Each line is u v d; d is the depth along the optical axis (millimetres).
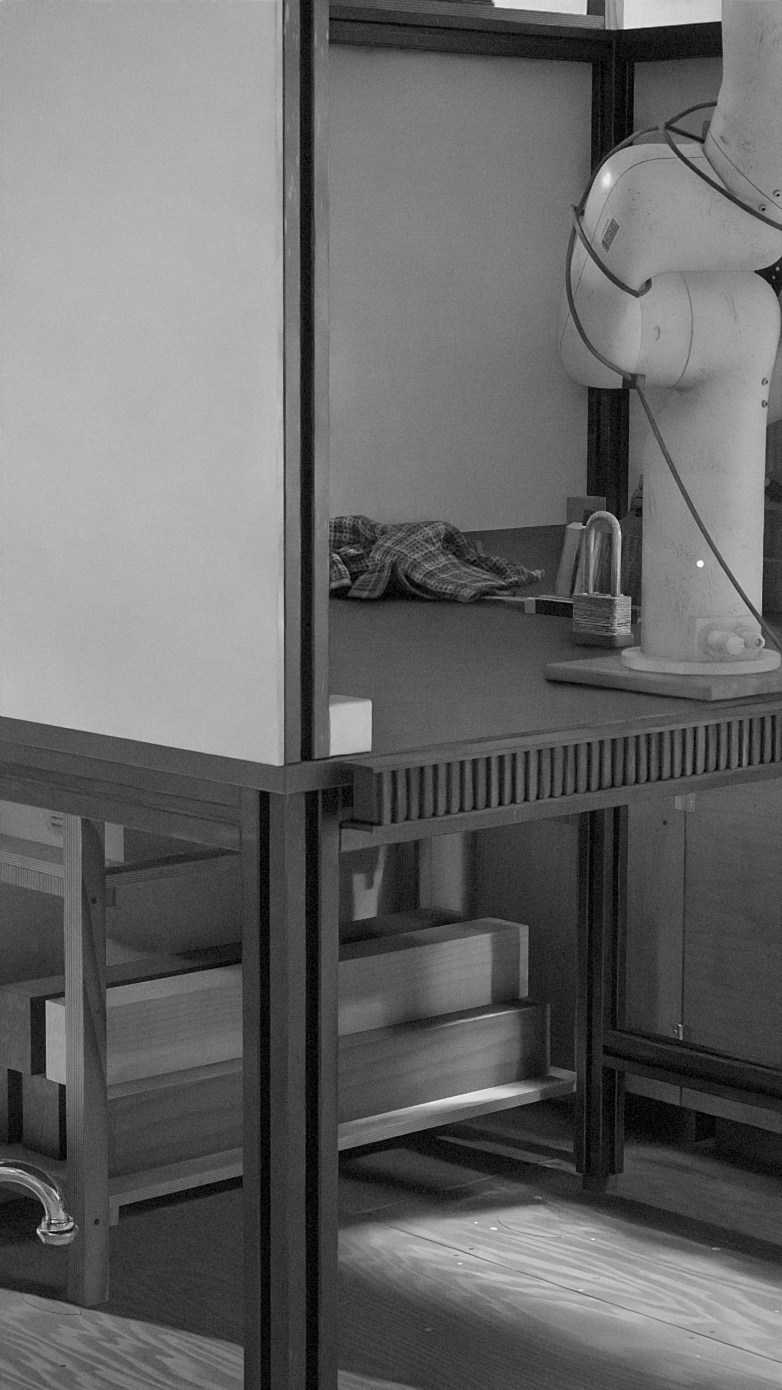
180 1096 3737
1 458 2164
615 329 2275
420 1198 4035
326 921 2026
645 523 2370
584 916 4031
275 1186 2035
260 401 1949
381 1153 4243
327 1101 2044
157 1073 3773
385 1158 4219
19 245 2125
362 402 3697
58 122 2079
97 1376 3378
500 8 3839
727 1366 3415
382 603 2974
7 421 2155
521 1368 3406
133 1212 3972
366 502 3718
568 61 3879
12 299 2137
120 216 2038
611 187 2236
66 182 2079
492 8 3829
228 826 2038
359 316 3679
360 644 2636
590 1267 3755
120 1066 3733
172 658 2040
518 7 4420
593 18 3951
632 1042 3987
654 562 2359
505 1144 4289
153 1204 4006
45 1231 3167
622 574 2874
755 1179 4126
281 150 1918
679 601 2347
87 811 2153
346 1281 3700
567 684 2376
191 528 2013
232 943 4067
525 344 3878
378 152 3673
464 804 2048
